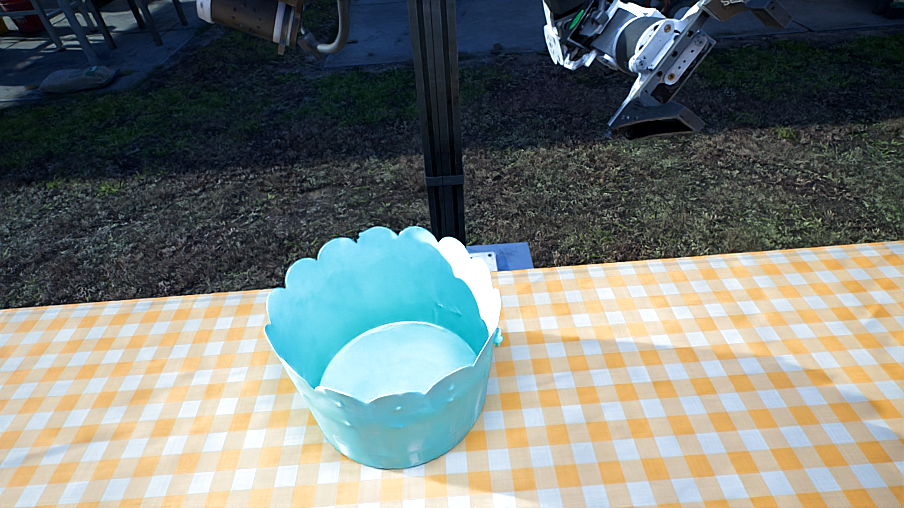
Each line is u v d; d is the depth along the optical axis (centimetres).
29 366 51.5
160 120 290.0
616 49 48.8
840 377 45.1
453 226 83.8
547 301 54.4
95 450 43.7
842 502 37.0
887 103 255.4
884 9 361.1
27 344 53.9
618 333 50.5
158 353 51.9
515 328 51.7
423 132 72.0
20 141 278.9
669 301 53.4
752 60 310.0
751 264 57.1
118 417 46.2
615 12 51.5
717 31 356.1
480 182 219.4
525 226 193.3
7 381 50.2
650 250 178.4
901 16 353.9
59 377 50.2
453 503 38.5
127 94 325.0
